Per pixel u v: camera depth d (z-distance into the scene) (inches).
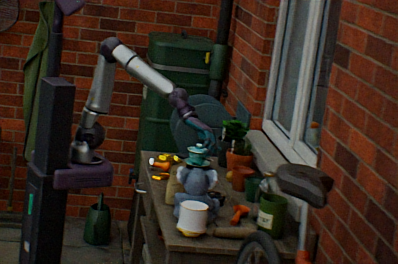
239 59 170.97
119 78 201.75
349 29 108.15
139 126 198.45
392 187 90.02
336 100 110.41
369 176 96.68
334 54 113.01
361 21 104.14
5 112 199.84
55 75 129.50
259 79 153.76
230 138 149.98
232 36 180.04
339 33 111.84
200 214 111.51
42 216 124.54
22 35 196.68
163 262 131.79
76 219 206.06
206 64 185.37
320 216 112.18
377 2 99.50
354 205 100.42
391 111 92.27
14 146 201.79
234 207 124.11
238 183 134.07
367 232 95.64
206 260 111.40
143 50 201.13
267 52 152.92
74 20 197.54
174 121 163.68
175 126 163.91
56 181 123.47
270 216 114.96
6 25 195.73
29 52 193.69
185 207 111.67
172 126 163.83
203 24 201.74
